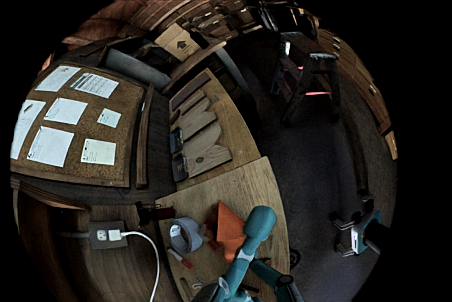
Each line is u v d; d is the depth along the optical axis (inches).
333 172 20.94
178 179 22.72
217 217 8.79
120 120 16.20
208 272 9.97
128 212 13.31
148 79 23.72
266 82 38.34
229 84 39.46
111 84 14.55
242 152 15.18
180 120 24.34
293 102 21.76
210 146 17.92
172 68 30.07
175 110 28.12
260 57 38.61
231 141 16.44
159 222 16.87
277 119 36.23
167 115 29.32
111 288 5.47
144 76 22.14
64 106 5.54
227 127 17.10
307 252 22.19
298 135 30.75
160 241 15.91
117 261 8.68
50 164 4.43
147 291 8.92
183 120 23.58
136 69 18.68
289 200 31.67
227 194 10.08
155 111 25.69
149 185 18.54
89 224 7.24
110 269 7.23
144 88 23.43
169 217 13.30
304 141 29.21
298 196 29.66
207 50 18.20
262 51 36.90
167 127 27.66
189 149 20.97
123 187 13.98
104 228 8.65
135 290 7.79
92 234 7.05
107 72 12.96
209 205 11.16
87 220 7.92
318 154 25.45
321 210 22.77
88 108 10.26
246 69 45.41
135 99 20.31
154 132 23.43
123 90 17.54
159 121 25.86
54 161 5.09
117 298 4.95
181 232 13.32
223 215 8.66
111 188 12.79
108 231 8.53
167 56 41.67
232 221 8.16
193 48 20.91
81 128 9.34
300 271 20.93
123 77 17.48
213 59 30.89
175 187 23.31
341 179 18.23
